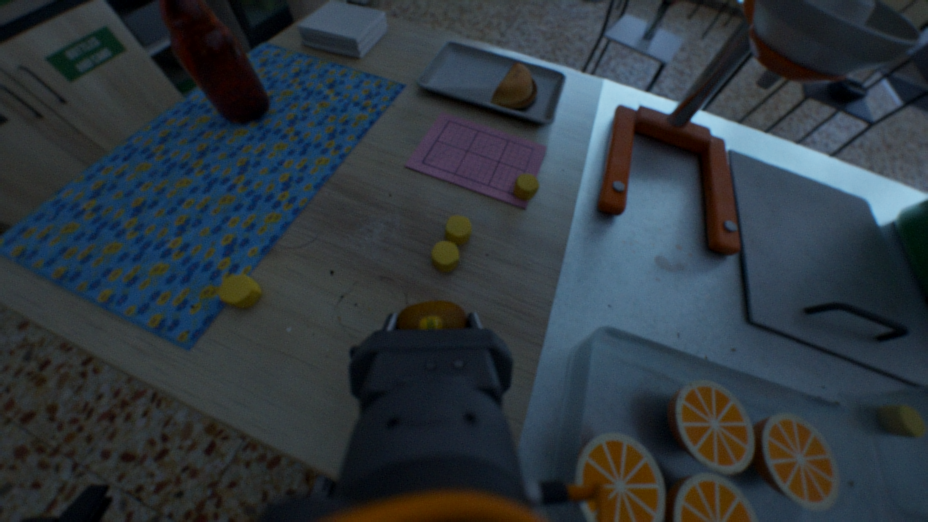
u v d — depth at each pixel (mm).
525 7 2664
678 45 1618
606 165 424
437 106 473
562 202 400
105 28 1090
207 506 863
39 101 998
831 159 516
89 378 987
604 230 384
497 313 317
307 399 262
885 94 2671
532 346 304
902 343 336
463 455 108
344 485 108
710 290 356
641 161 456
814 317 342
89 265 298
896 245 428
